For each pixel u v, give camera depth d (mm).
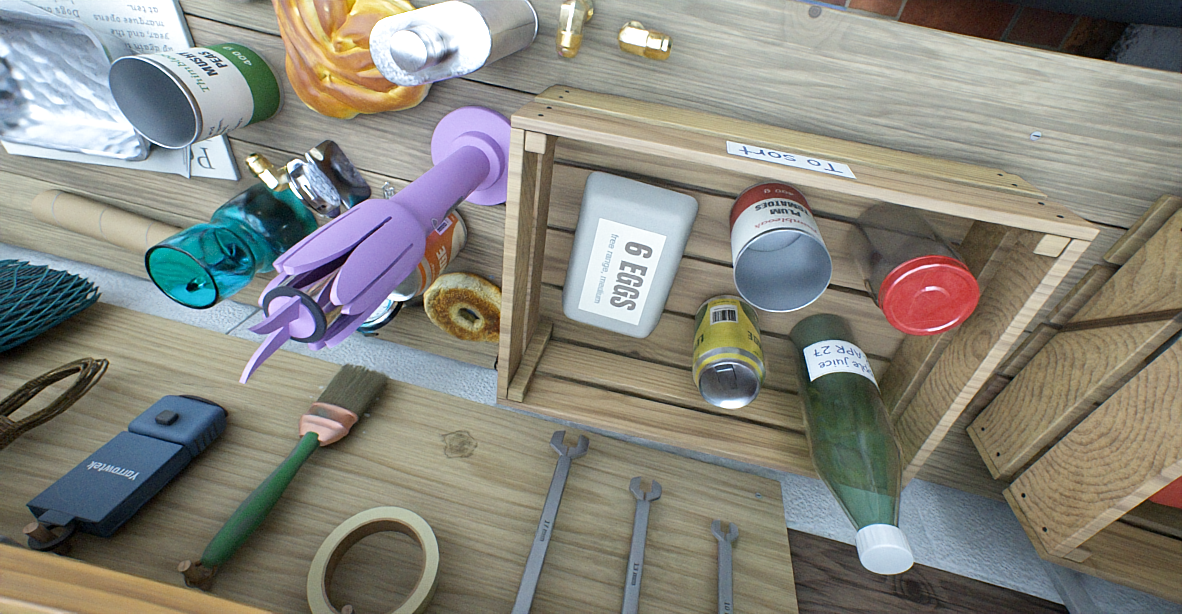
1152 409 399
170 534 461
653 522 551
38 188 663
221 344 651
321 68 469
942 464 632
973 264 444
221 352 641
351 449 561
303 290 283
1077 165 440
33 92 572
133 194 641
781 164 364
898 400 514
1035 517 463
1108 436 423
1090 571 444
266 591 436
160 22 512
